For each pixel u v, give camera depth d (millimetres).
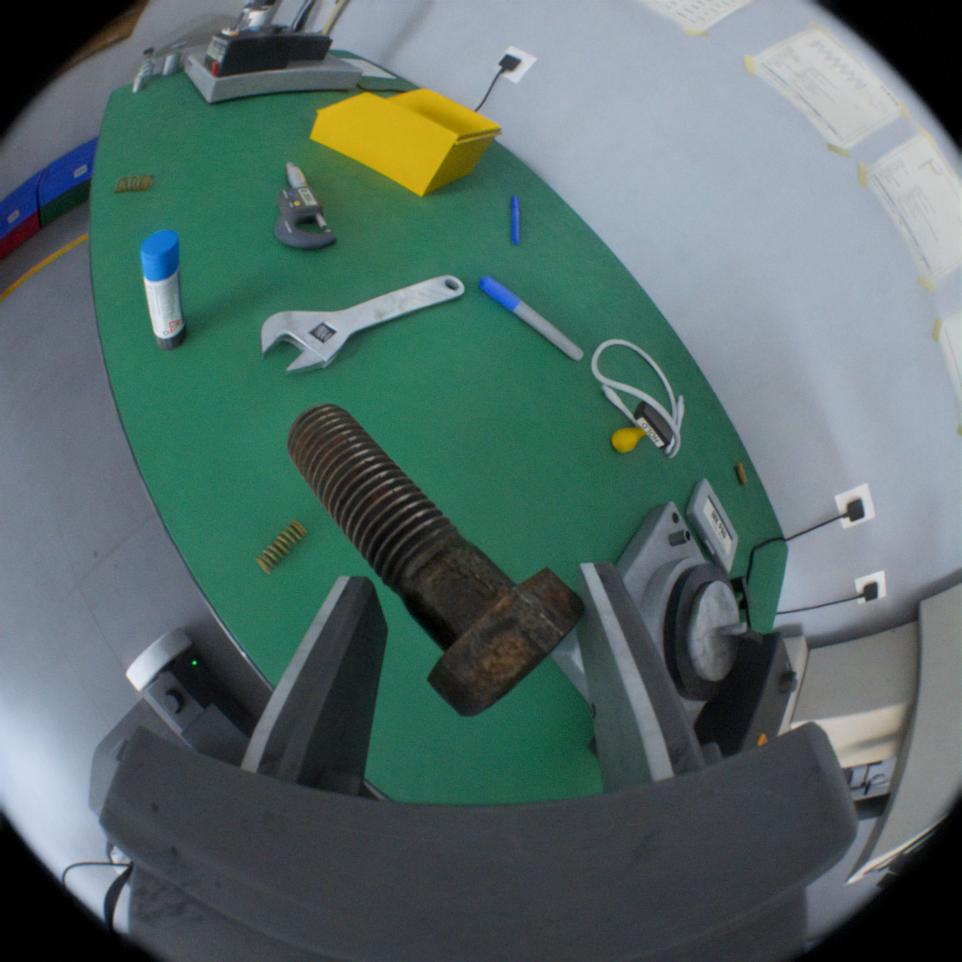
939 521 317
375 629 89
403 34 494
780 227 386
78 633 530
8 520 449
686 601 286
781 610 704
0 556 397
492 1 337
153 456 190
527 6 323
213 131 280
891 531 428
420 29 466
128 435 183
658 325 582
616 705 56
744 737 235
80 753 367
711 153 387
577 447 373
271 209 290
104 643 572
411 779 202
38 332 590
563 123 511
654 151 450
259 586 204
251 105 328
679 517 376
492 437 326
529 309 387
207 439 213
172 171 238
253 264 265
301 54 327
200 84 261
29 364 563
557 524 330
